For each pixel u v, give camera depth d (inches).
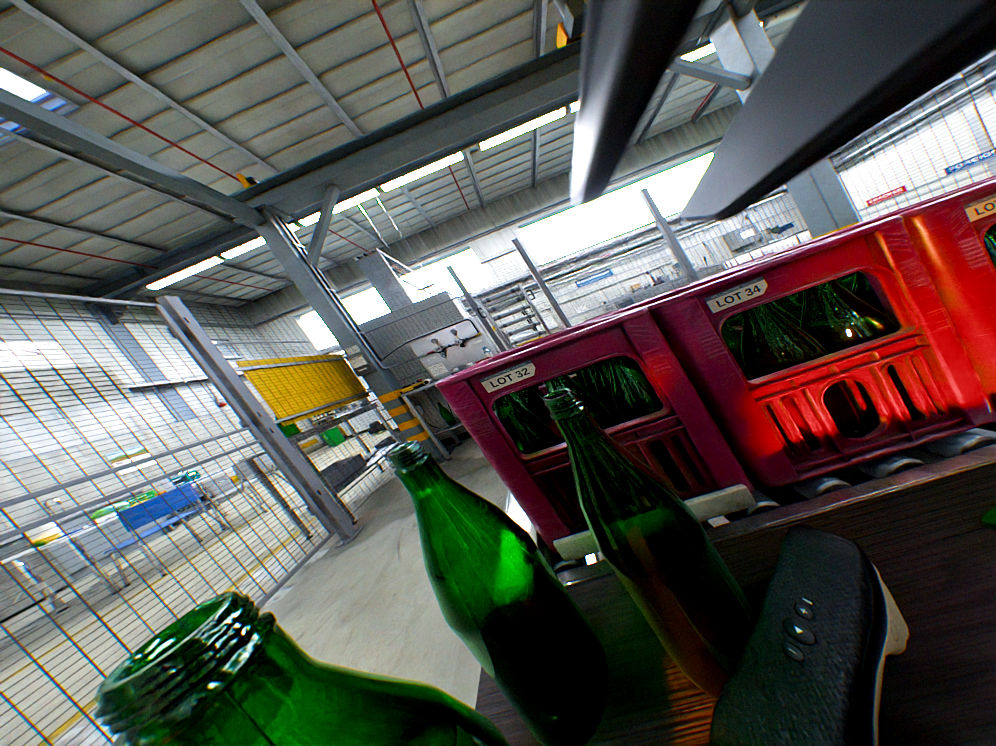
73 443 127.96
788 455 11.72
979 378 11.17
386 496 74.19
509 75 75.06
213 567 69.08
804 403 11.42
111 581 75.95
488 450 11.74
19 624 78.90
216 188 130.42
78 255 140.14
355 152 80.85
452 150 144.87
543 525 12.07
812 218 80.04
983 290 10.26
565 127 174.11
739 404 11.11
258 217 78.48
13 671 54.19
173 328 51.54
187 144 108.18
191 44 83.37
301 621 39.08
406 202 190.94
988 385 11.08
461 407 11.53
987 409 10.80
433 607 33.32
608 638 8.67
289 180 82.31
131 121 90.17
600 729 6.83
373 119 125.94
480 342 93.21
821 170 74.29
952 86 145.63
